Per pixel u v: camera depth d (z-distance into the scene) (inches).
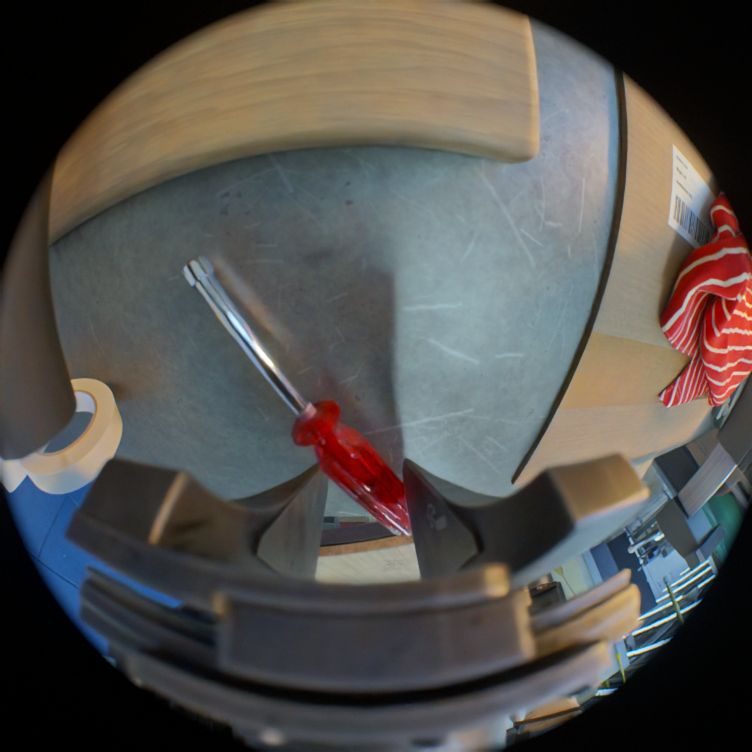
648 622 169.39
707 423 7.63
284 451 5.48
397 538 11.07
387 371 4.51
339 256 3.45
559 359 4.56
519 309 3.98
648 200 2.54
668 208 2.51
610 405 5.22
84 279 2.93
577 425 5.47
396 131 2.08
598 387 4.85
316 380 4.53
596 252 3.38
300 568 2.97
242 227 3.08
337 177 2.85
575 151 2.45
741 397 5.39
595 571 104.11
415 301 3.87
